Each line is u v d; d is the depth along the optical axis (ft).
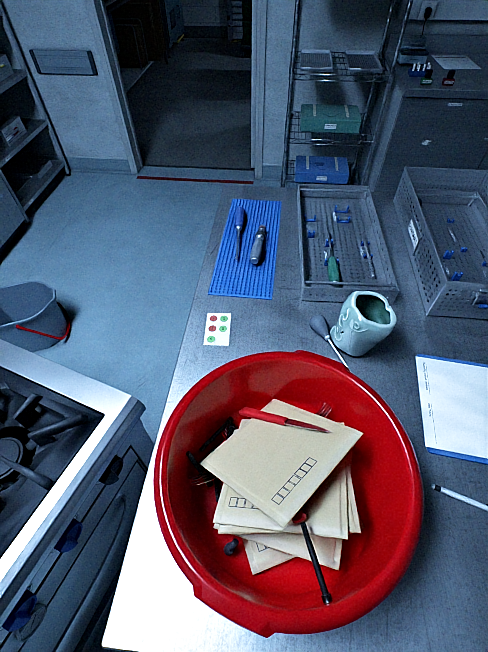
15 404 2.800
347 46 7.559
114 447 2.511
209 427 2.184
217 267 3.241
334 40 7.503
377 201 3.916
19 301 6.473
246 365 2.067
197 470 1.968
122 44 14.026
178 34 18.259
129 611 1.704
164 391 5.826
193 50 18.249
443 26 7.151
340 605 1.356
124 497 3.169
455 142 6.765
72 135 9.672
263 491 1.666
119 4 11.761
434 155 6.989
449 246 3.374
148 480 2.082
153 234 8.494
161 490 1.616
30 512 2.196
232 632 1.653
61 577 2.640
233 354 2.642
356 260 3.278
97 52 8.110
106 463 2.474
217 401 2.124
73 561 2.731
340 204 3.861
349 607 1.348
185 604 1.719
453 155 6.953
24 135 8.542
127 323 6.751
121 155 9.973
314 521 1.624
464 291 2.618
